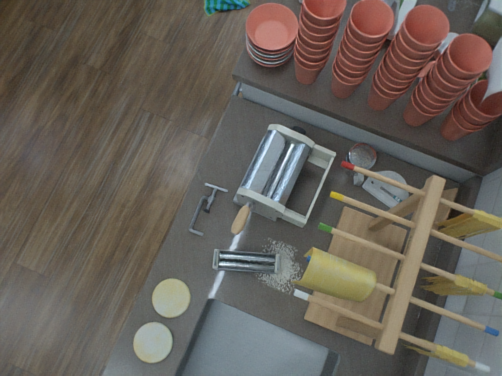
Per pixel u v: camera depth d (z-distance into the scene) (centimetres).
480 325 67.4
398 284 67.9
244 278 106.6
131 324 103.6
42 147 197.3
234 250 108.2
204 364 115.9
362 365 102.4
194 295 105.5
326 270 68.7
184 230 109.2
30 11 213.8
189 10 215.6
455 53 84.1
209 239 108.8
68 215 190.2
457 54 84.3
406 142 104.8
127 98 203.8
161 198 192.7
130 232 188.9
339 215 110.8
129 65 207.9
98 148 197.7
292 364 116.3
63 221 189.5
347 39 84.6
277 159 101.1
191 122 201.5
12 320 179.4
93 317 180.3
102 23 213.0
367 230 108.4
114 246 187.4
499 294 68.5
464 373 79.2
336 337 103.8
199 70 207.9
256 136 115.5
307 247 108.7
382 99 97.8
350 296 71.5
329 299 104.3
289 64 108.5
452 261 100.6
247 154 114.2
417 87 93.7
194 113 202.6
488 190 100.0
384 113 105.8
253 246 108.5
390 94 94.5
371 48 82.9
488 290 68.6
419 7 77.8
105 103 203.0
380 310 103.9
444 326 94.4
